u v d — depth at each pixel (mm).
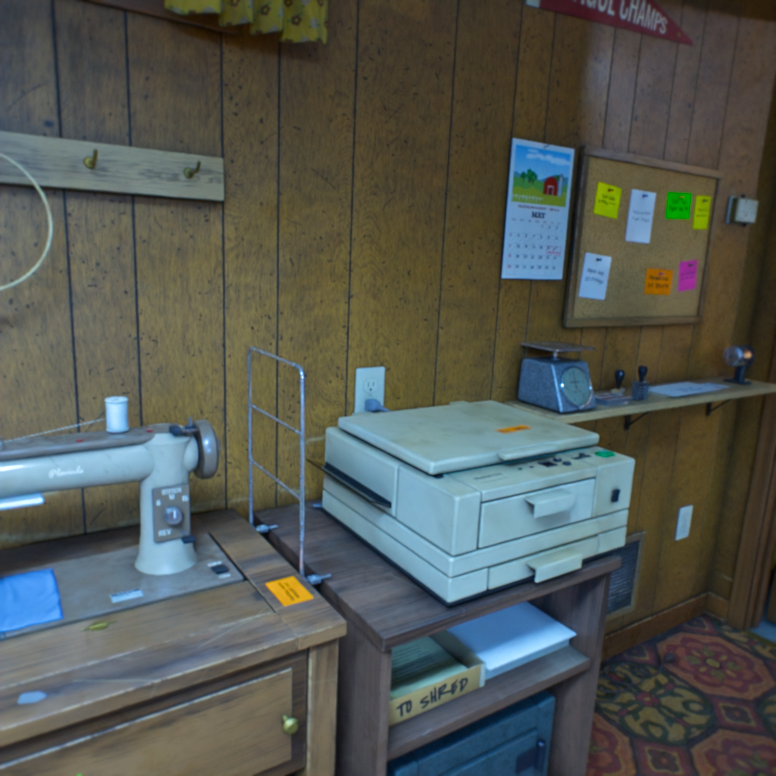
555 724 1272
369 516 1100
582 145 1563
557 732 1269
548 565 994
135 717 736
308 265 1234
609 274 1692
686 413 2050
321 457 1339
